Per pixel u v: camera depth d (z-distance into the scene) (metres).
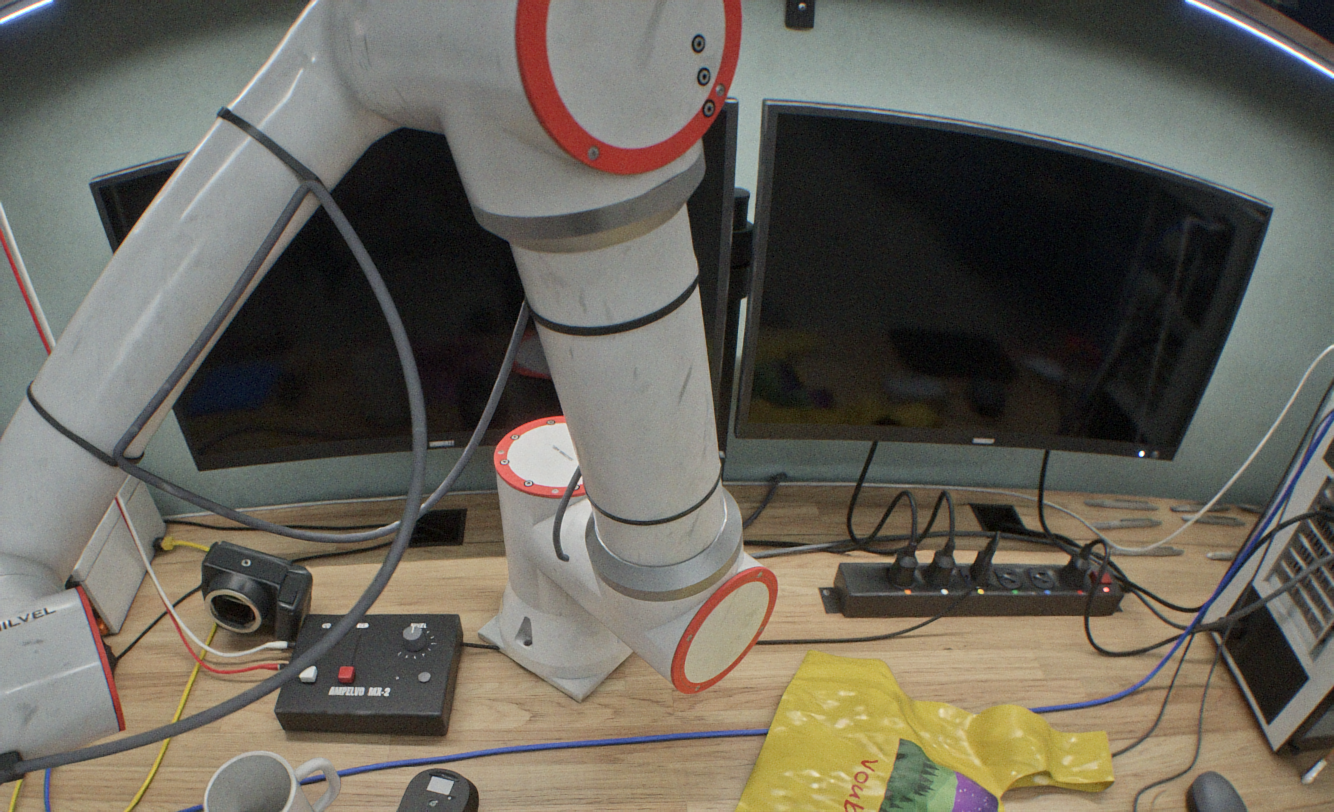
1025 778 0.655
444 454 0.967
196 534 0.980
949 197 0.523
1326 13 0.292
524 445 0.660
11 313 0.780
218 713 0.312
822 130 0.495
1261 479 0.877
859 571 0.797
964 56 0.544
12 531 0.365
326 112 0.327
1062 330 0.600
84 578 0.799
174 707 0.796
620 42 0.232
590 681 0.764
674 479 0.454
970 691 0.730
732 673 0.769
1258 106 0.477
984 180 0.505
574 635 0.735
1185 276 0.528
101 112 0.608
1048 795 0.648
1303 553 0.614
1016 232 0.535
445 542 0.921
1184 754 0.654
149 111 0.615
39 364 0.841
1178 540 0.852
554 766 0.717
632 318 0.355
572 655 0.747
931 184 0.517
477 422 0.731
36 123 0.604
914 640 0.777
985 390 0.664
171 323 0.352
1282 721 0.611
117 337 0.344
